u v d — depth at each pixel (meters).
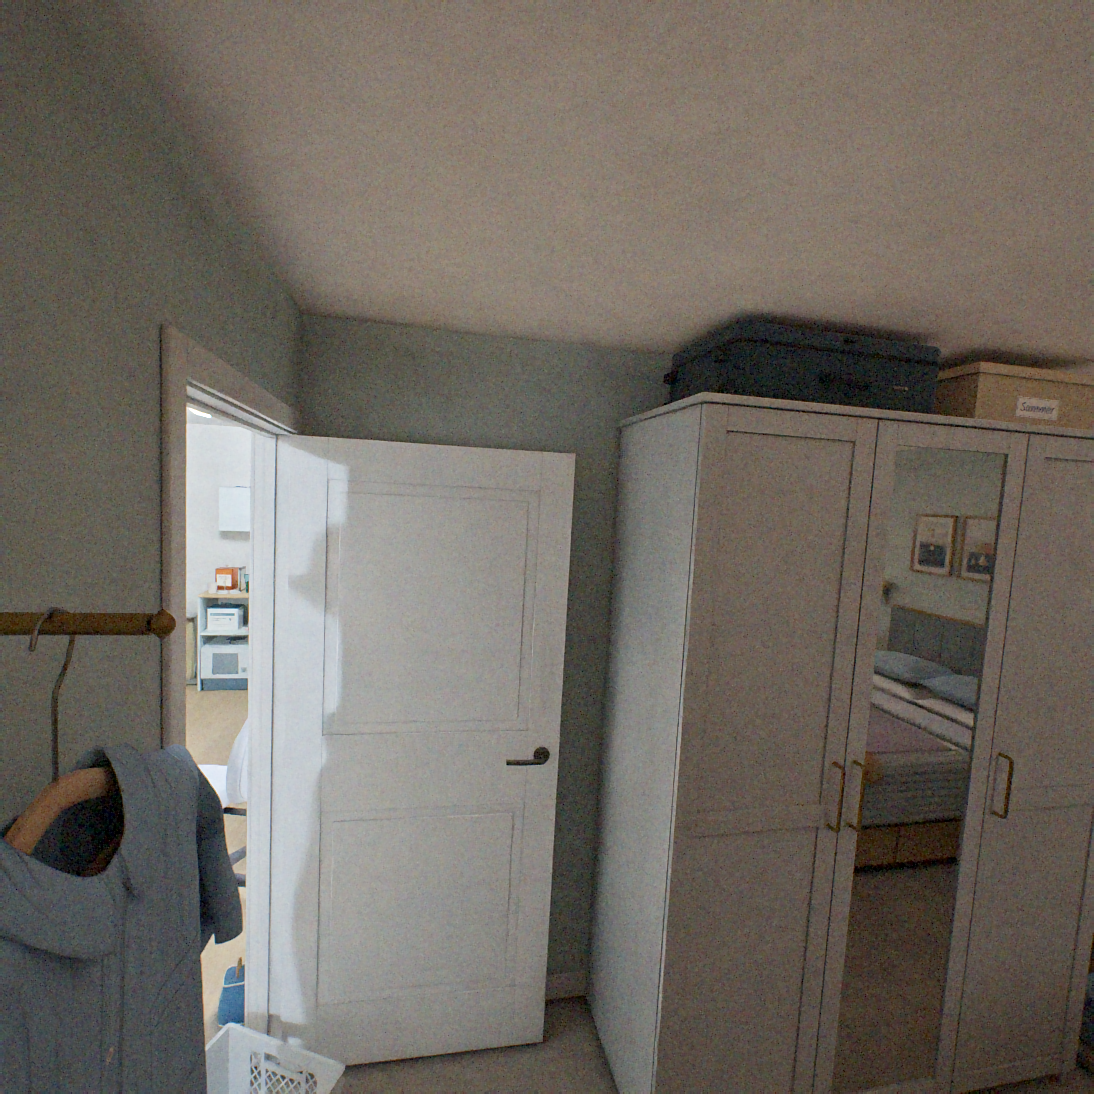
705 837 1.549
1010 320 1.502
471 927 1.897
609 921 1.958
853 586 1.567
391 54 0.698
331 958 1.823
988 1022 1.829
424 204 1.057
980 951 1.785
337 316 1.775
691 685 1.491
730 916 1.588
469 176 0.956
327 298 1.611
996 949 1.808
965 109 0.740
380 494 1.723
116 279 0.693
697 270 1.288
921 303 1.416
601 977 2.017
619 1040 1.835
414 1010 1.887
